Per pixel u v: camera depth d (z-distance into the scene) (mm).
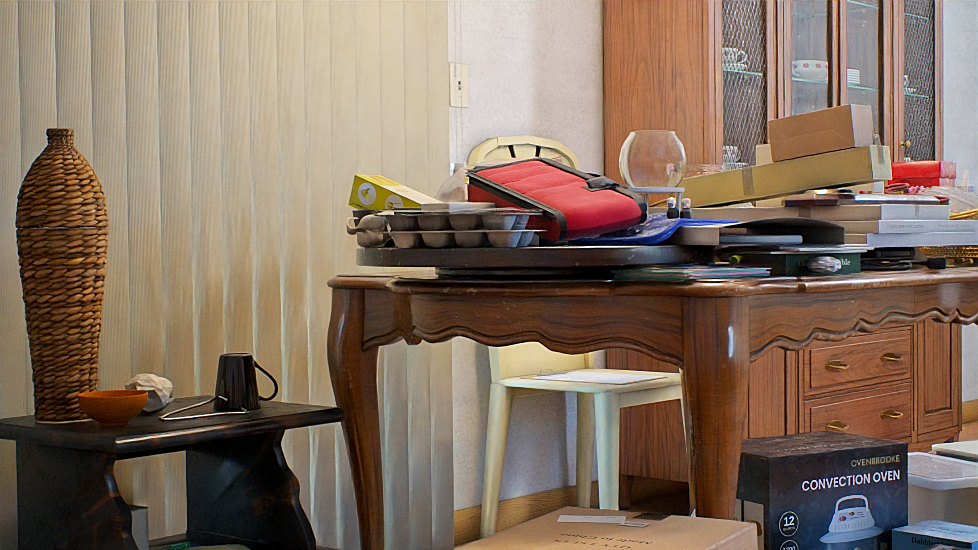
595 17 4438
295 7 3429
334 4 3525
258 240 3361
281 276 3418
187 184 3209
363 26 3592
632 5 4374
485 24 4075
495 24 4105
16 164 2905
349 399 2944
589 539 2195
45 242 2644
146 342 3137
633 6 4372
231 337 3308
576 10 4370
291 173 3428
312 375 3490
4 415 2895
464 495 4036
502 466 4010
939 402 5184
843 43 4780
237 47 3305
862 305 2689
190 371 3222
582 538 2203
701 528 2270
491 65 4095
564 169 2774
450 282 2548
